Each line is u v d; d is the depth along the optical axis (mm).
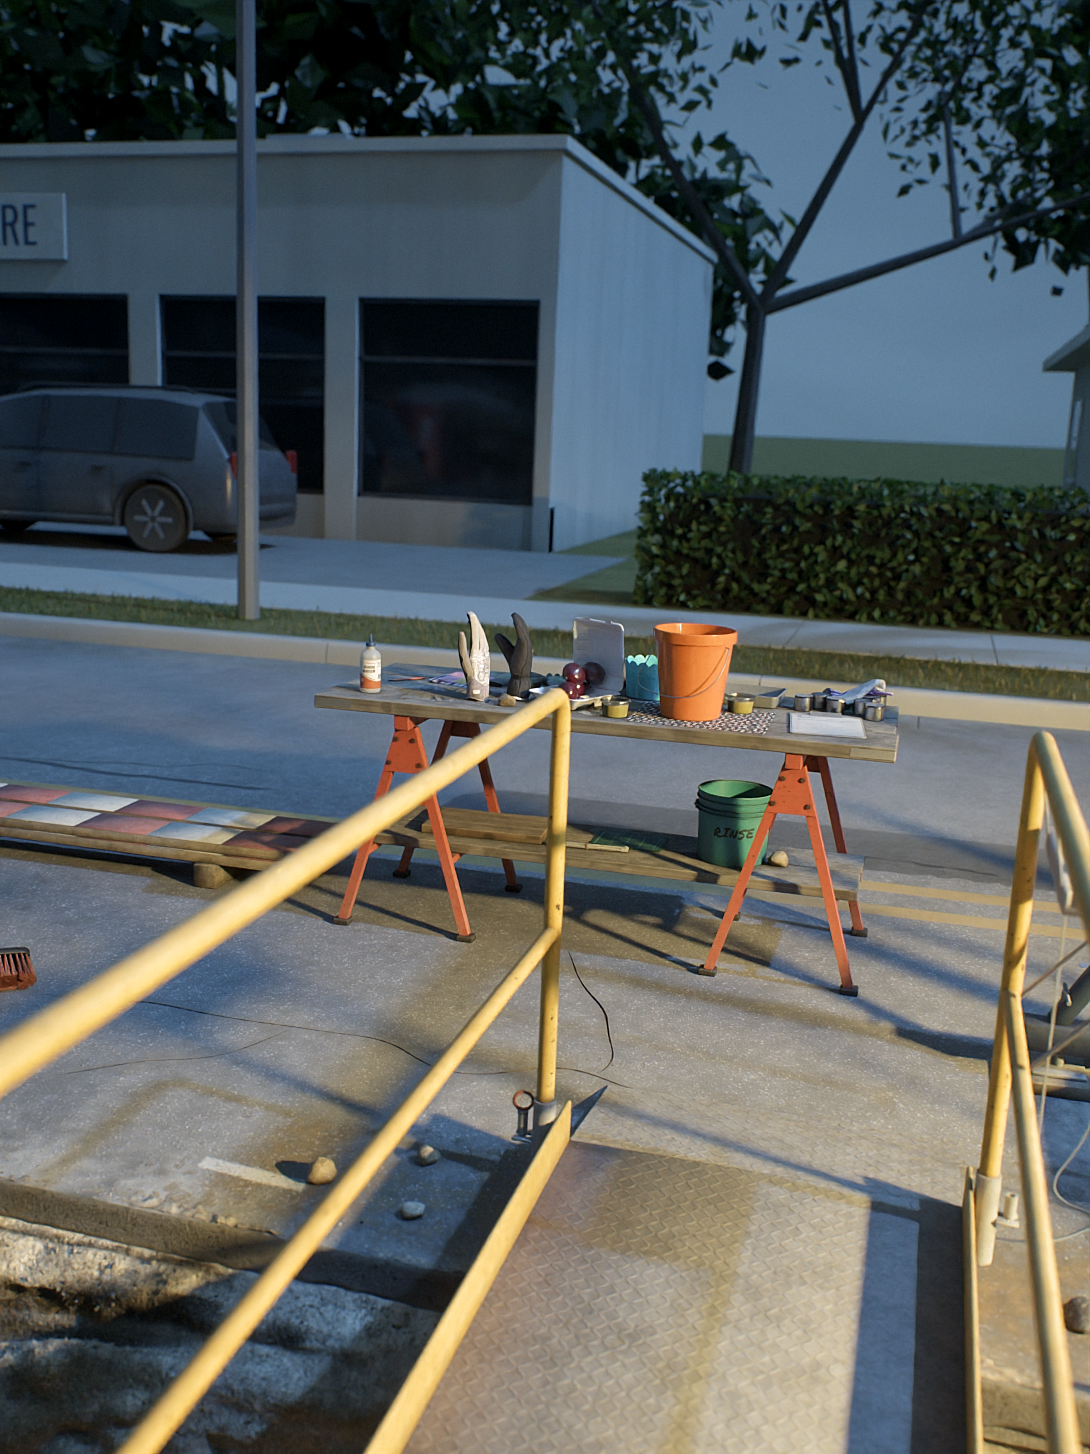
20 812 5381
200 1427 2855
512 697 4518
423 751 4611
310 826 5347
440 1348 2432
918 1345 2589
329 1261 2934
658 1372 2489
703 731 4268
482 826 4822
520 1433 2324
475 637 4529
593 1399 2413
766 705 4640
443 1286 2870
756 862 4594
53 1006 1288
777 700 4660
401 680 4888
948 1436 2355
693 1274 2782
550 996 3112
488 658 4603
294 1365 2883
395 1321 2864
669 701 4393
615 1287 2731
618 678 4647
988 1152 2911
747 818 4525
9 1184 3129
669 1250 2861
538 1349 2538
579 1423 2353
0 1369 2969
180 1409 1563
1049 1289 1829
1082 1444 2565
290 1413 2834
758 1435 2341
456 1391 2420
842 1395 2446
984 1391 2596
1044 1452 2610
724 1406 2408
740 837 4547
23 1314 3063
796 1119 3542
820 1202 3061
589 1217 2969
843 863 4665
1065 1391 1635
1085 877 1794
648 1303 2684
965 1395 2454
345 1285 2932
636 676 4701
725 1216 2993
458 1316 2522
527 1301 2676
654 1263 2814
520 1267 2784
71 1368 2958
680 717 4384
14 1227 3124
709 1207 3025
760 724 4387
